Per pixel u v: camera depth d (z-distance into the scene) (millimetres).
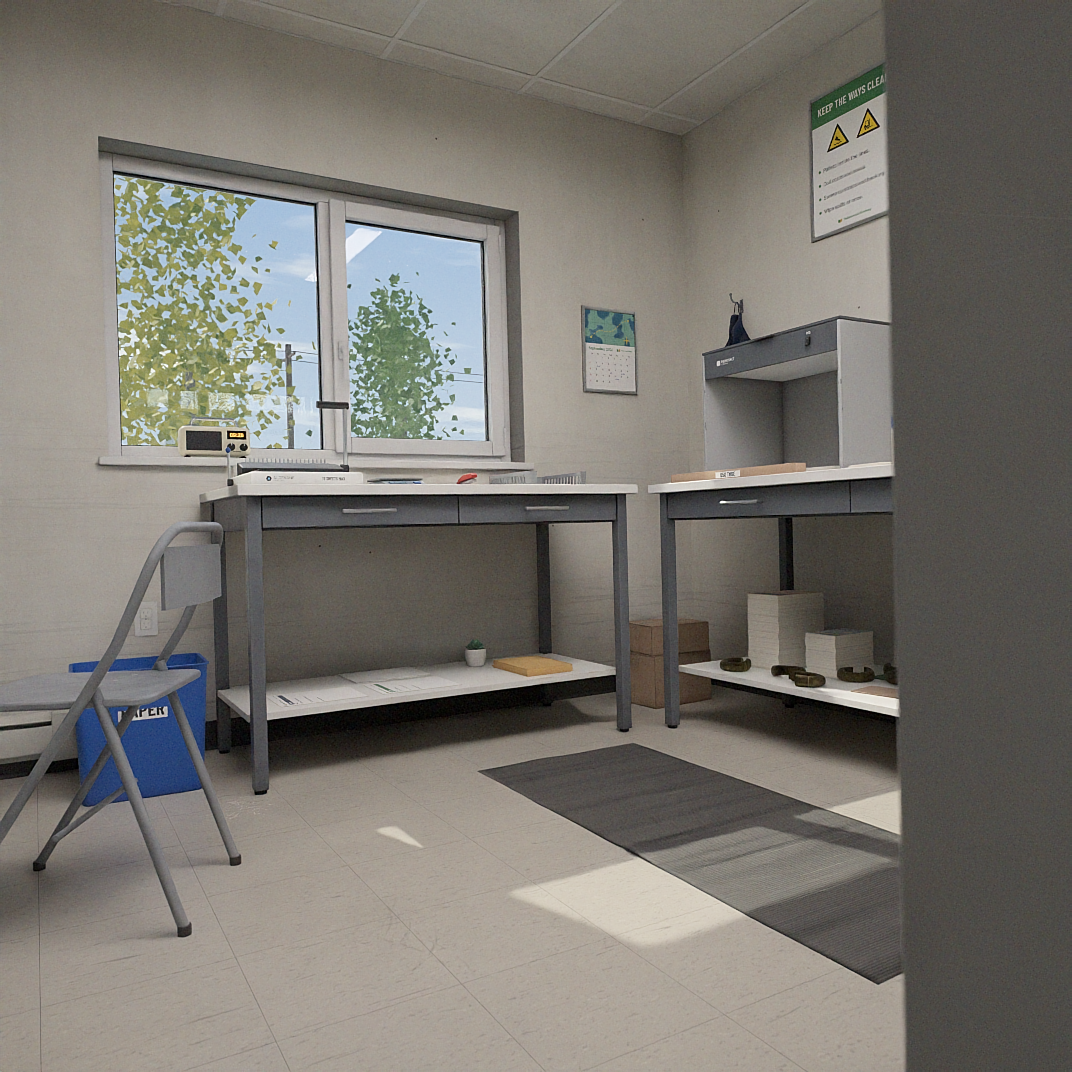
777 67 3565
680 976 1467
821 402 3351
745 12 3173
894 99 292
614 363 3955
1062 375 245
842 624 3415
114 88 2943
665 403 4110
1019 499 257
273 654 3201
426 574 3503
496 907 1751
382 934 1647
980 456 268
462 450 3698
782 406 3520
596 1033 1309
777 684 2855
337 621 3321
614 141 3968
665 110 3913
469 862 1989
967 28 268
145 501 2988
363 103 3378
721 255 3951
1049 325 248
